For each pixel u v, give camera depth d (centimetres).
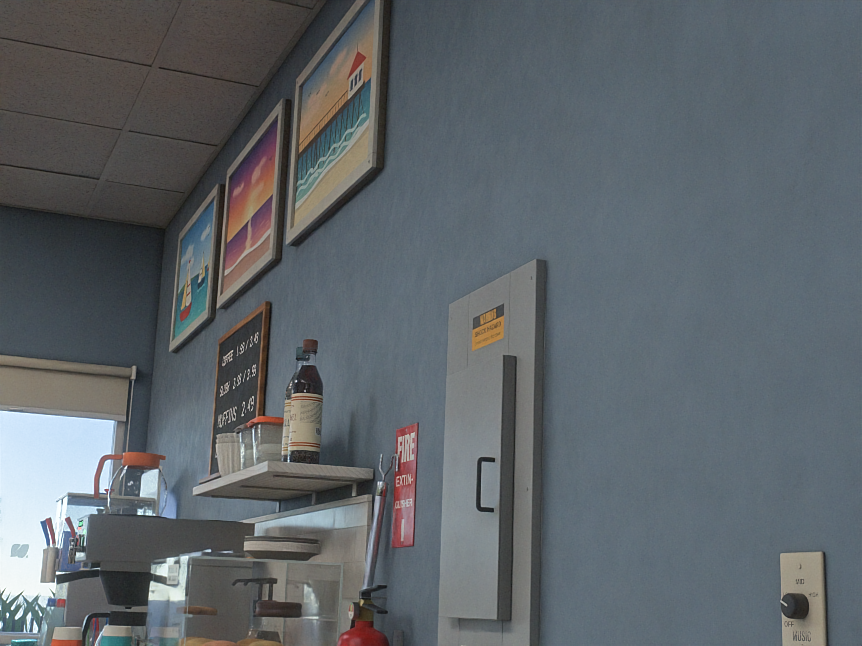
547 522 191.1
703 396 156.3
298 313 339.8
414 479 244.4
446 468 219.0
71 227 557.1
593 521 178.1
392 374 264.0
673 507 159.6
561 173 200.7
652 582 162.1
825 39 142.1
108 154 482.3
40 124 454.0
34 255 548.5
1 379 531.4
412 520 242.8
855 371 131.0
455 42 252.3
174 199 533.7
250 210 402.1
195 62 396.6
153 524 325.3
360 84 304.3
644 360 170.4
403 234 267.9
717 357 154.5
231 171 432.2
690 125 166.5
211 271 445.9
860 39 136.5
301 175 346.9
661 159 172.4
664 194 170.6
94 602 441.3
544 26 213.4
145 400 554.6
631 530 168.4
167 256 557.7
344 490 284.8
